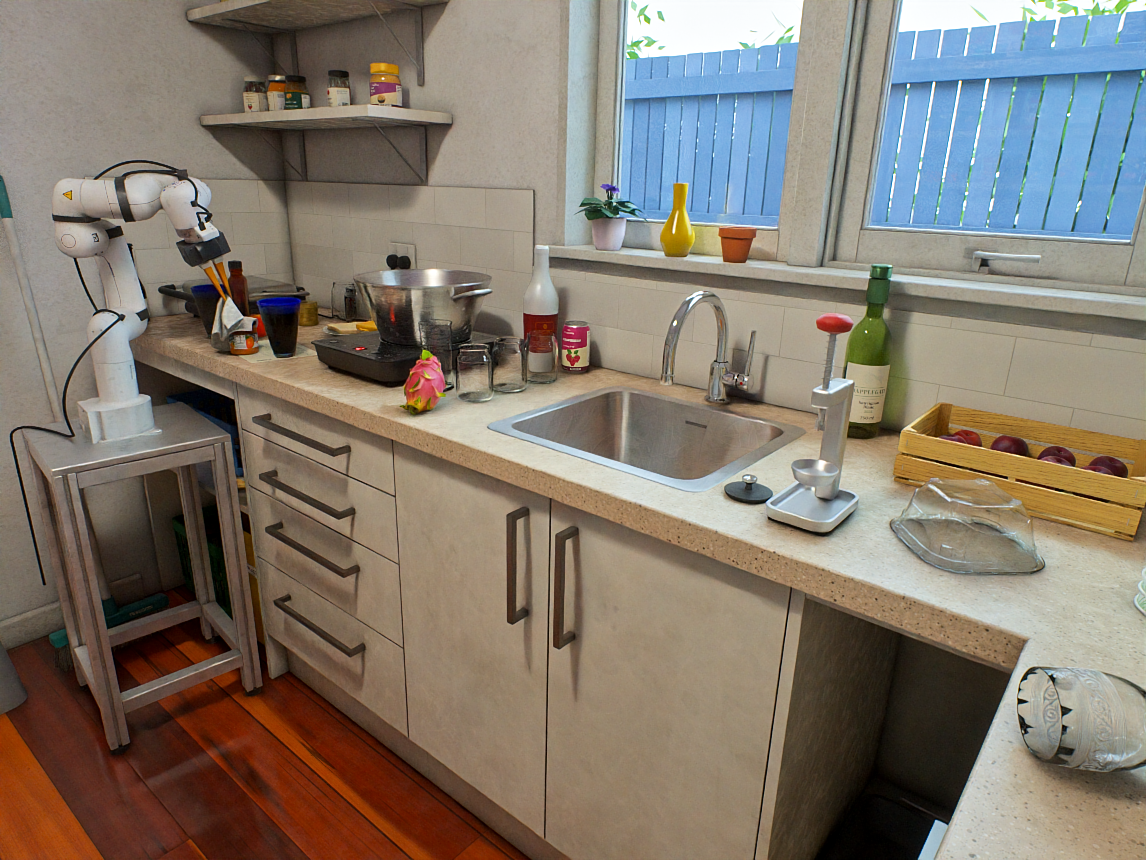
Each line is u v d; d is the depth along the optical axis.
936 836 0.639
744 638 0.980
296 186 2.415
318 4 1.884
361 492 1.510
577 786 1.278
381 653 1.608
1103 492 0.952
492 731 1.405
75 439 1.687
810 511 0.988
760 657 0.971
